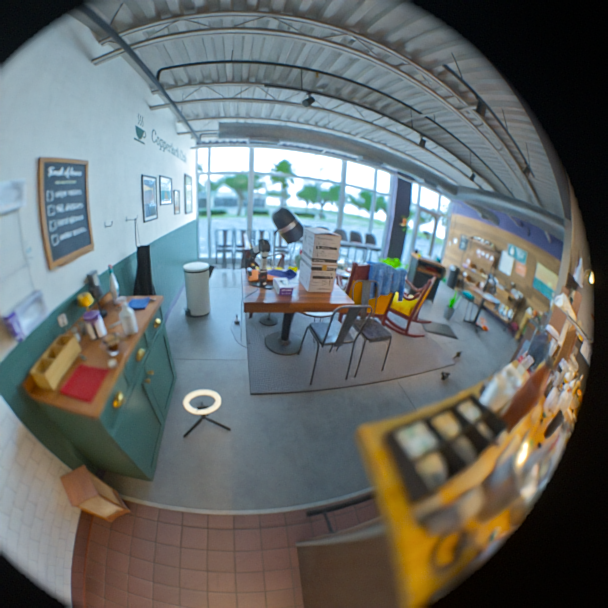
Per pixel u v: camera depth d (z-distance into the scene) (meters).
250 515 0.915
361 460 1.203
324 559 0.391
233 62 0.904
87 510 0.556
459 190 2.200
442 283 5.181
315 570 0.402
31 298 0.610
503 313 2.669
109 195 1.262
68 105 0.497
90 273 1.132
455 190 2.254
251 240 4.901
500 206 1.370
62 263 0.867
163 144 2.107
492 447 0.240
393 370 2.027
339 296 1.909
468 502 0.109
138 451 0.932
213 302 3.407
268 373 2.067
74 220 0.921
